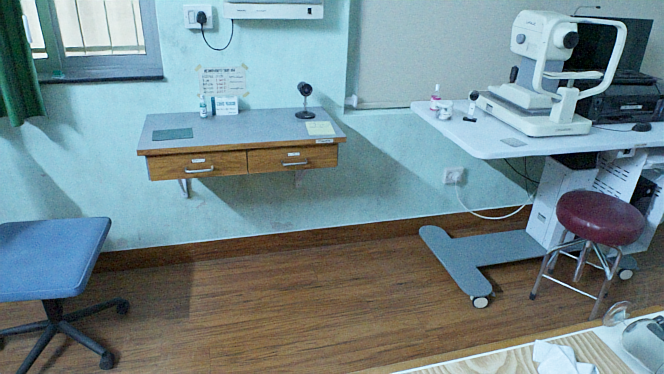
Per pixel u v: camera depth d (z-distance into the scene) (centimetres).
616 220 180.6
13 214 193.0
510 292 218.1
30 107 170.8
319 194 231.3
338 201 236.5
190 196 212.3
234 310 199.1
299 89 189.4
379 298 210.6
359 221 246.4
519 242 238.5
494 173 256.6
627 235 177.3
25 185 188.7
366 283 219.9
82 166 191.7
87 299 200.0
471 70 228.8
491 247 233.2
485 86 235.5
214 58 185.9
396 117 222.3
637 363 85.9
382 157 231.0
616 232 177.0
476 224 269.6
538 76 162.7
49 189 192.4
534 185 253.2
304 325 193.1
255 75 193.9
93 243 161.9
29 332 170.5
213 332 186.9
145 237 216.0
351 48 210.9
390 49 211.9
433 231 244.6
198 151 161.7
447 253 226.8
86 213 202.1
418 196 249.4
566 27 173.1
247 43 186.7
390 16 204.4
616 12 235.8
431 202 253.9
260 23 184.3
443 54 220.4
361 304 206.4
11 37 157.9
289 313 199.1
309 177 225.0
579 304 211.8
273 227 233.2
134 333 183.8
